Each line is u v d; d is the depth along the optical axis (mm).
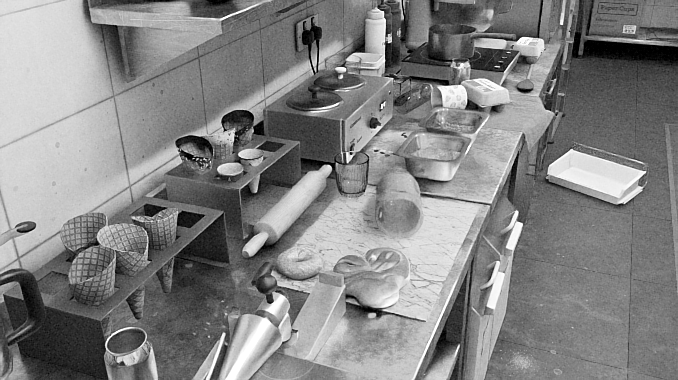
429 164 1566
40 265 1188
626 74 5347
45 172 1163
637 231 3120
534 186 3558
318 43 2078
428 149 1704
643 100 4777
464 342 1698
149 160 1432
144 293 1092
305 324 1056
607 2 5564
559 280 2768
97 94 1251
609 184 3562
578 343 2410
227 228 1363
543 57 2556
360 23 2484
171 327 1106
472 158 1710
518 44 2465
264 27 1807
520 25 2848
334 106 1678
